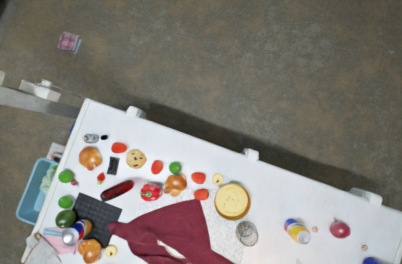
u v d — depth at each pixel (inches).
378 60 75.37
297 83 75.09
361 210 38.92
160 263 38.17
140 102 74.99
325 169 73.62
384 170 73.52
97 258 37.27
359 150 73.88
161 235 37.64
